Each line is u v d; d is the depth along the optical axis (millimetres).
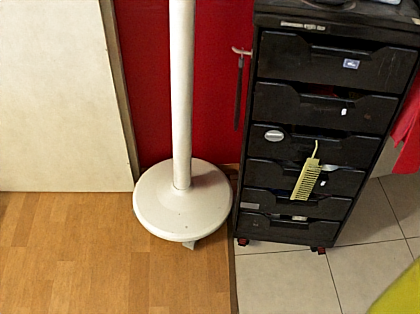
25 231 1257
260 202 1034
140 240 1249
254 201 1035
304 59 693
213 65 1116
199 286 1135
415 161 798
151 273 1163
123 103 1148
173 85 899
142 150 1359
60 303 1077
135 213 1288
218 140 1349
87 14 872
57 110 1090
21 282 1117
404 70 671
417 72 669
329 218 1045
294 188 930
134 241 1246
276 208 1044
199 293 1118
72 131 1155
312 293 1117
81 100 1066
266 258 1207
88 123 1133
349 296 1105
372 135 852
